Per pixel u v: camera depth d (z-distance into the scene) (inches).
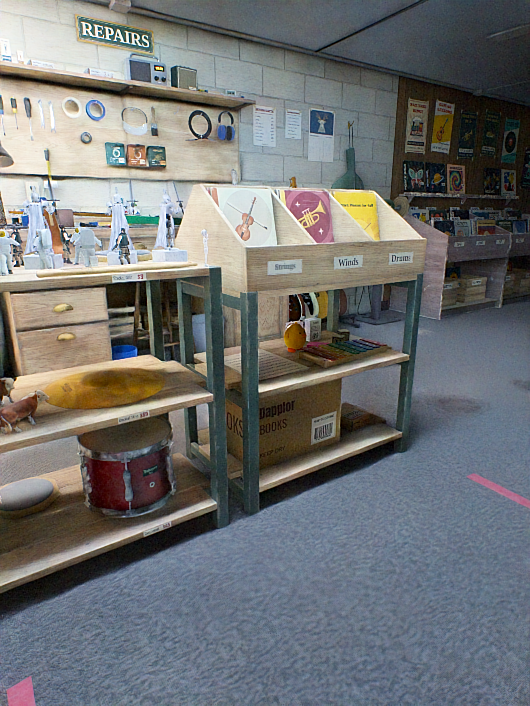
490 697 39.11
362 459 76.77
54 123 110.48
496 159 212.83
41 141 109.86
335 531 59.44
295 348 74.03
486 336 153.03
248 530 59.61
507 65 156.91
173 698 39.01
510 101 207.75
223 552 55.75
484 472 72.96
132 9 112.09
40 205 47.50
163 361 69.26
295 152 151.48
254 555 55.27
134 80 114.77
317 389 68.96
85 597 49.23
